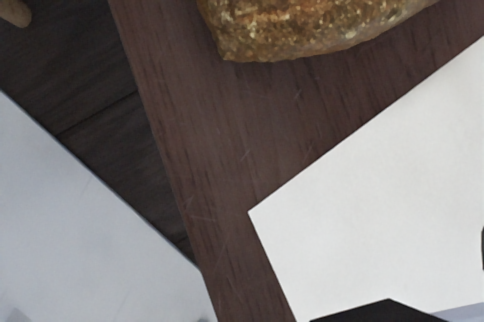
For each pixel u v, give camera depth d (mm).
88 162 1286
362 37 470
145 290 1304
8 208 1281
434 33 523
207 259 543
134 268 1298
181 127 530
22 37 1256
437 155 534
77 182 1276
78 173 1274
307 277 545
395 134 531
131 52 522
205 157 533
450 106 529
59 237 1289
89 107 1273
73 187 1277
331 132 531
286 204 537
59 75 1265
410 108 529
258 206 537
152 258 1296
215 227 540
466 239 542
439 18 521
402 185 536
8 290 1301
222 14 463
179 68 524
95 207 1283
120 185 1292
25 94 1269
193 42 522
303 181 535
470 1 520
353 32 461
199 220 539
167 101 527
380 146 532
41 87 1268
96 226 1287
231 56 486
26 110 1273
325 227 540
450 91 527
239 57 483
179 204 538
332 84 527
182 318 1311
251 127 530
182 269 1299
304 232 540
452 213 540
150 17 519
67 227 1287
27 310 1306
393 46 524
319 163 533
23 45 1258
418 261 544
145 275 1300
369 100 528
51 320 1309
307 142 532
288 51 469
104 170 1288
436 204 538
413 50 524
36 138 1265
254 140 531
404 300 548
